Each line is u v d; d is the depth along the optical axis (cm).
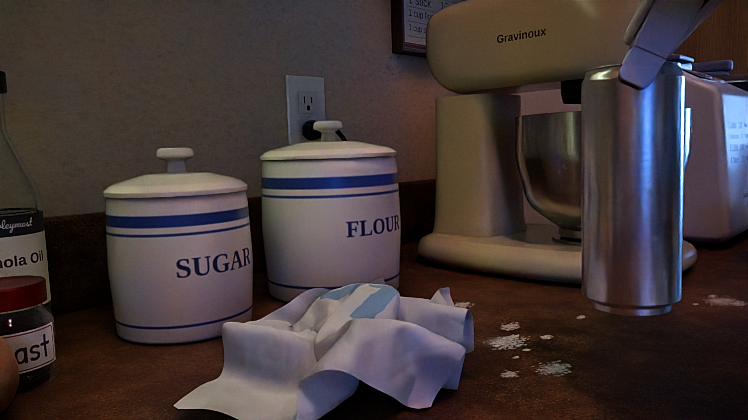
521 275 69.3
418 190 102.6
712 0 29.3
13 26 58.9
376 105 97.0
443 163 84.0
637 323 52.3
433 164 108.7
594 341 48.0
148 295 49.7
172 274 49.5
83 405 38.9
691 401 36.5
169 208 49.1
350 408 37.1
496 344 48.1
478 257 72.9
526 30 72.3
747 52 170.4
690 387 38.6
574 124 65.5
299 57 85.0
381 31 97.0
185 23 72.1
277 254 62.7
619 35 65.5
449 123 82.6
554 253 67.9
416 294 65.2
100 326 56.9
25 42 59.7
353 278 61.3
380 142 98.2
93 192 65.2
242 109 78.5
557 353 45.6
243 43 78.2
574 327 51.8
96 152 65.2
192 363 46.0
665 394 37.7
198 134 74.1
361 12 93.5
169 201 49.1
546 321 53.8
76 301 62.5
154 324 50.1
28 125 60.3
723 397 37.0
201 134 74.4
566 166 66.7
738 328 50.1
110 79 65.9
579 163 65.8
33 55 60.3
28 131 60.3
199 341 51.4
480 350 46.8
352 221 60.5
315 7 86.7
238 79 77.9
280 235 61.9
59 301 61.2
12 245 48.1
